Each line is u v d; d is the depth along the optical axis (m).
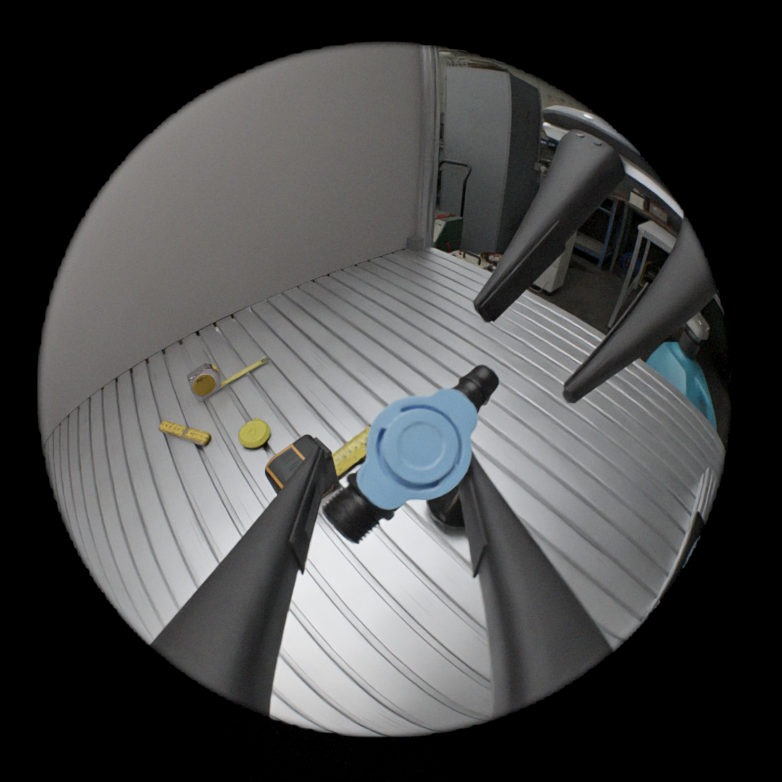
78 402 0.481
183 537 0.335
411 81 0.555
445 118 1.787
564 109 0.092
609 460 0.418
